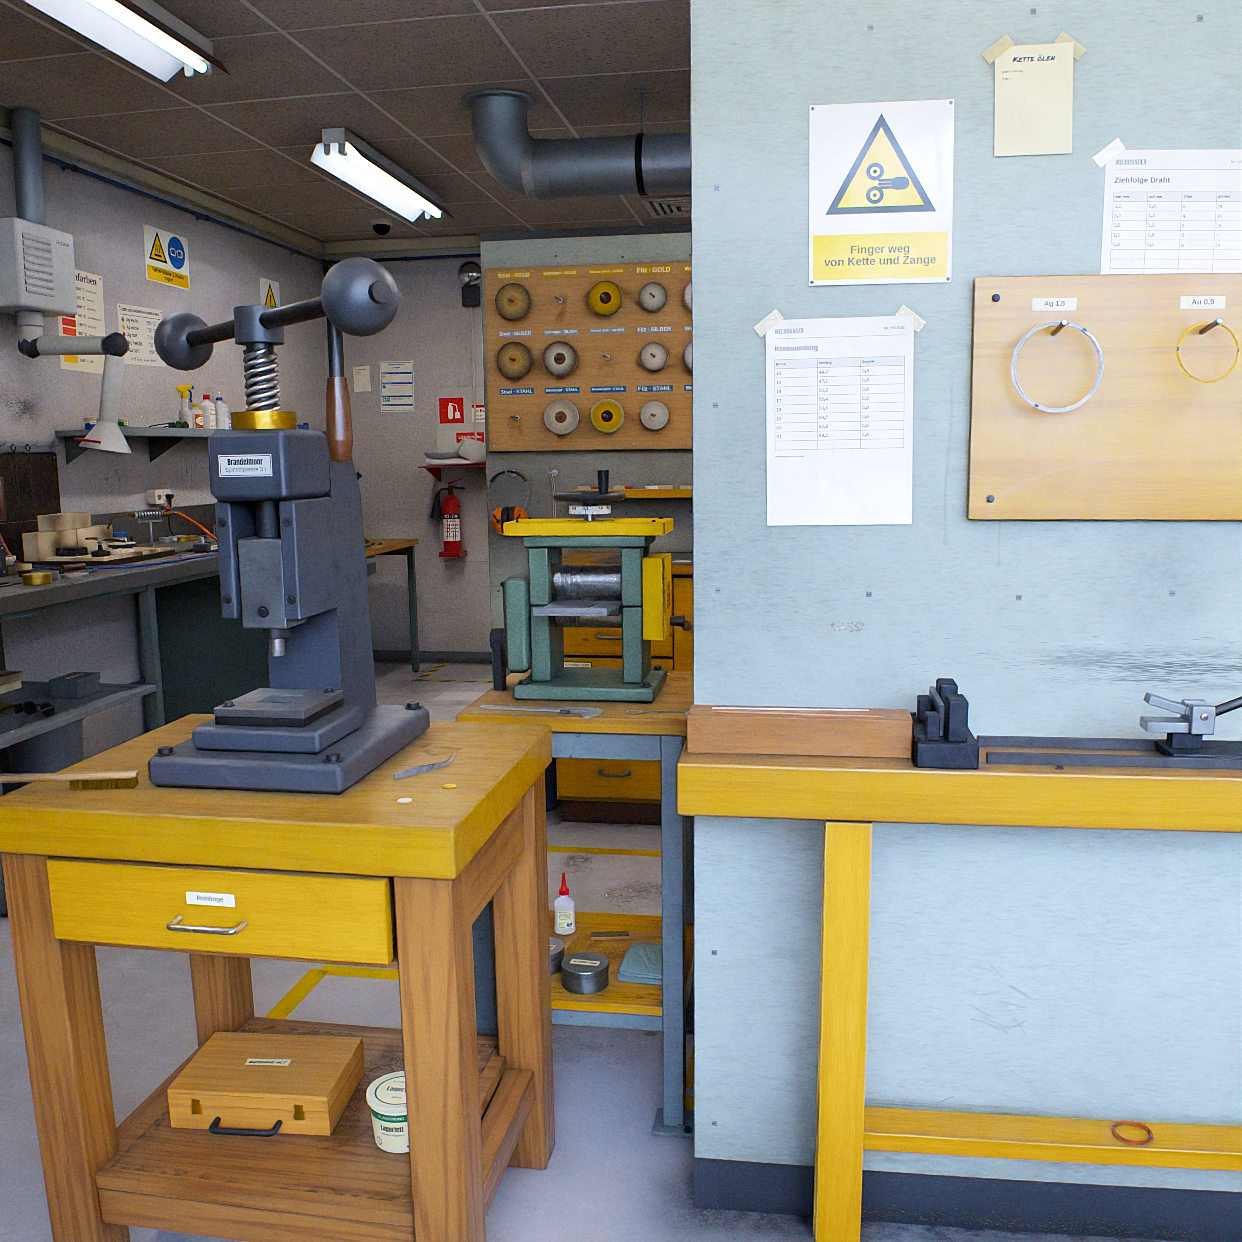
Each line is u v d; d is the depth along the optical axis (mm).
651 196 5473
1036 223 1528
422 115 4086
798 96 1550
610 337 3930
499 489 4100
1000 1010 1711
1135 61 1475
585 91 3845
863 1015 1478
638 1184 1914
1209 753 1429
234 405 5592
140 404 4785
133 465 4744
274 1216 1552
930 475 1603
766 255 1591
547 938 1946
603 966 2112
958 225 1544
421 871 1397
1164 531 1565
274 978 2695
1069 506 1565
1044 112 1500
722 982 1774
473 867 1571
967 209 1539
